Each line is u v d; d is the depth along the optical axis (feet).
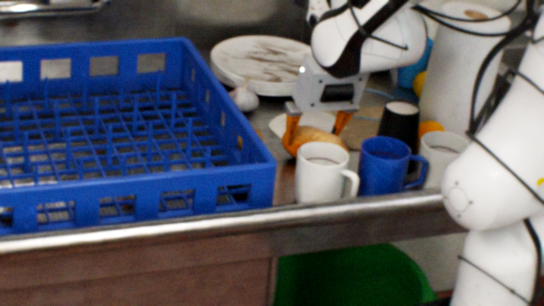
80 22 7.100
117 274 5.343
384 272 7.412
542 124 4.409
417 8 5.363
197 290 5.666
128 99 6.718
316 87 5.841
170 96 6.757
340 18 5.143
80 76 6.698
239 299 5.791
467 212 4.516
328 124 6.654
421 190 5.719
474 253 4.889
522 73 4.406
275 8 7.541
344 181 5.776
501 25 6.339
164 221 5.230
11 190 5.084
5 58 6.474
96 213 5.295
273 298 5.899
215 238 5.441
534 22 4.534
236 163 6.039
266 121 6.669
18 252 4.980
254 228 5.373
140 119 6.474
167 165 5.686
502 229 4.901
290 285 7.625
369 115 6.838
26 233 5.029
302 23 7.670
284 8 7.565
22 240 4.991
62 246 5.047
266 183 5.555
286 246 5.619
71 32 7.112
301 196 5.775
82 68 6.677
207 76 6.400
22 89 6.607
